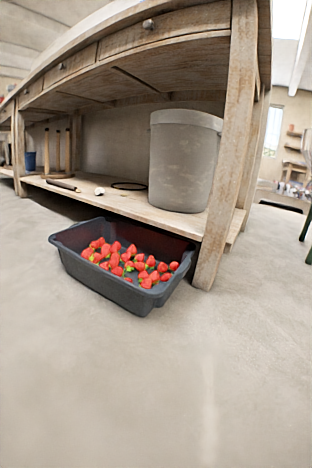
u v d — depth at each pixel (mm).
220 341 360
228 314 441
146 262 605
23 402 178
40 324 341
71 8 1247
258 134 756
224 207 425
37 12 1169
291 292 526
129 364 297
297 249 872
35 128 2122
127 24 383
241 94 320
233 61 298
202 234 491
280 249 854
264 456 126
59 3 1114
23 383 209
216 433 175
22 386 203
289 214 1713
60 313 385
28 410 169
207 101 913
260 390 240
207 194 673
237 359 313
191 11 288
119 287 400
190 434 177
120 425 185
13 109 1025
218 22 273
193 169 583
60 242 512
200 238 486
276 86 2811
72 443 143
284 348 325
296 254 811
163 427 188
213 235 462
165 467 128
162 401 232
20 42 1706
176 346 346
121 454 142
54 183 907
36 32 1576
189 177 595
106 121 1369
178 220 577
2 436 116
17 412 159
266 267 678
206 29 295
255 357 313
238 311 451
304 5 759
